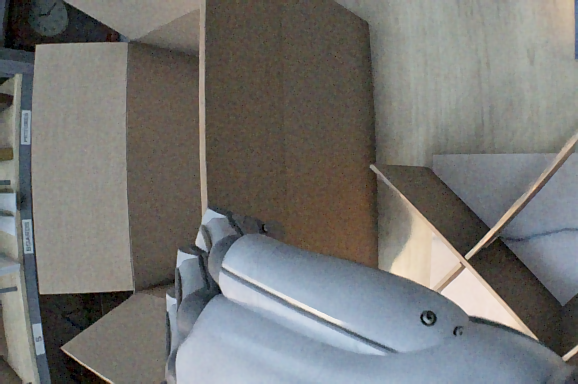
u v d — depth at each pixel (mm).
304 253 104
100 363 348
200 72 222
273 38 312
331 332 90
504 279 294
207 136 223
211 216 141
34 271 990
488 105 387
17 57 1047
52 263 439
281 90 325
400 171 346
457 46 401
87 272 452
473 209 397
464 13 394
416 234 438
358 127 431
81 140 450
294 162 340
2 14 993
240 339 98
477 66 390
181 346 110
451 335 82
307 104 356
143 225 485
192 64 548
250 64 274
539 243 358
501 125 380
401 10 435
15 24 1085
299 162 345
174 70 523
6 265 923
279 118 320
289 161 334
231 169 248
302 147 349
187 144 543
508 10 366
